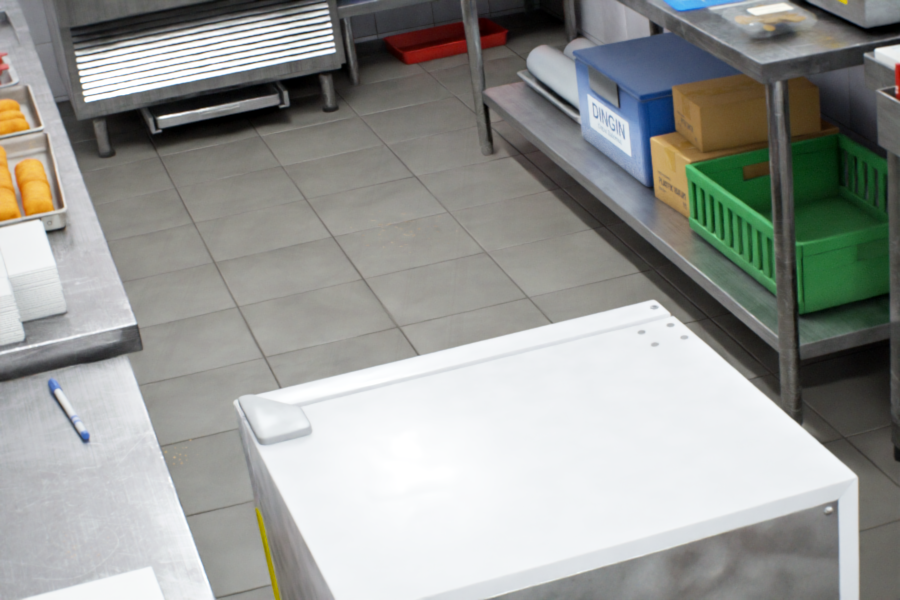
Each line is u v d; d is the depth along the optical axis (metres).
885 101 2.781
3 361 2.008
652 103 3.904
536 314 3.906
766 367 3.561
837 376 3.489
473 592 1.520
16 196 2.477
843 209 3.734
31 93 2.841
